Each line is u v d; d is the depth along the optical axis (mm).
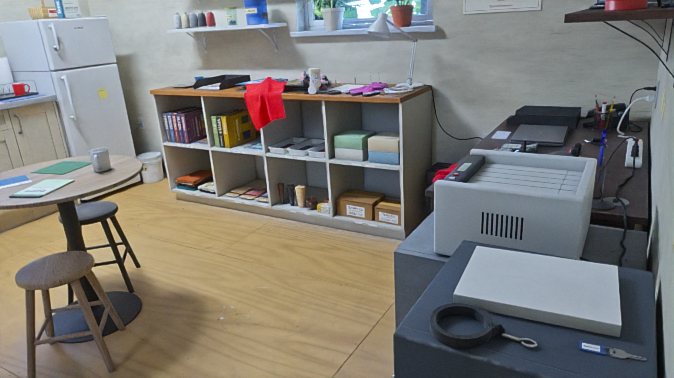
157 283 2769
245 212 3709
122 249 3222
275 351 2142
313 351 2126
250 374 2013
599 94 2688
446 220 1319
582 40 2646
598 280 952
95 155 2221
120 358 2161
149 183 4537
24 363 2168
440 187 1297
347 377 1962
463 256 1127
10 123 3536
